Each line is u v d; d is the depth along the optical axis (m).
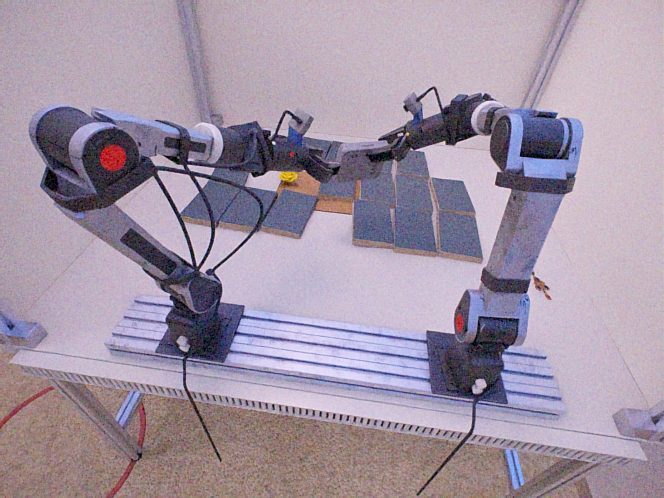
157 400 1.340
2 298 0.687
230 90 1.369
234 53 1.277
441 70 1.228
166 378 0.654
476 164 1.308
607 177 0.839
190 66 1.289
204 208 0.999
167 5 1.106
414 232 0.966
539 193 0.437
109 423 1.013
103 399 1.333
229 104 1.407
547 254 0.956
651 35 0.759
